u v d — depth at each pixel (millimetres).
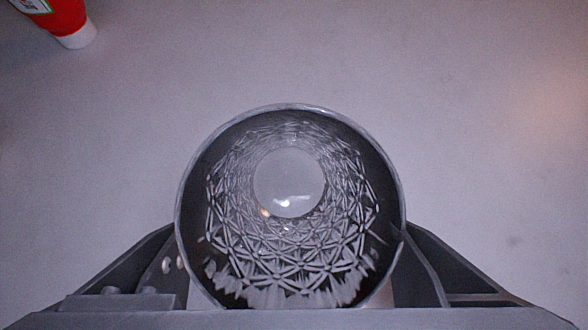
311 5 394
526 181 276
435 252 119
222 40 384
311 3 396
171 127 337
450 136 301
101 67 384
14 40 420
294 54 363
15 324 62
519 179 277
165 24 405
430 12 370
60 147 340
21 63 401
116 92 365
